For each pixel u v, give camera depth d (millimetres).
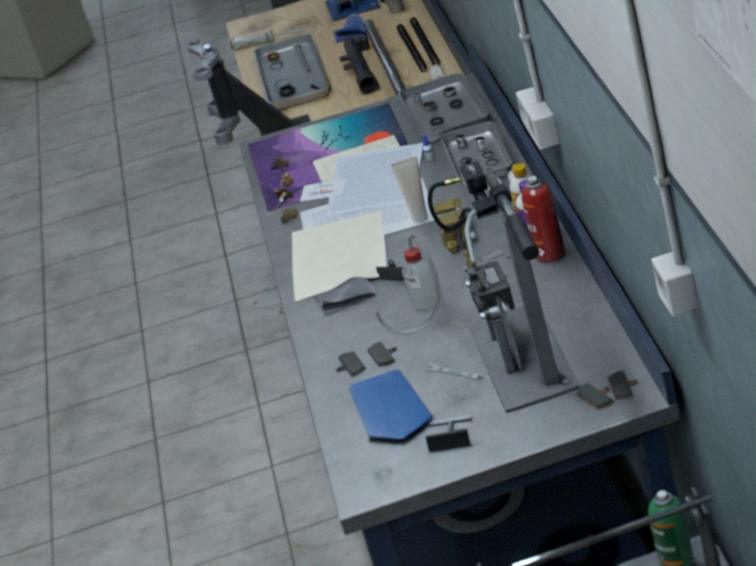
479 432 3302
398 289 3787
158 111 6894
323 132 4494
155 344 5426
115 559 4562
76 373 5363
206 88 7001
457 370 3489
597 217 3628
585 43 3160
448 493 3201
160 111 6891
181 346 5390
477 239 3909
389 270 3808
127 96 7069
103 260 5941
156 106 6938
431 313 3683
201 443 4936
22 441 5100
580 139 3534
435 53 4989
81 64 7437
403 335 3630
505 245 3866
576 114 3489
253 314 5476
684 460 3506
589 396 3325
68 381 5332
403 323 3669
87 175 6518
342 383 3520
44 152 6755
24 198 6447
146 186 6357
